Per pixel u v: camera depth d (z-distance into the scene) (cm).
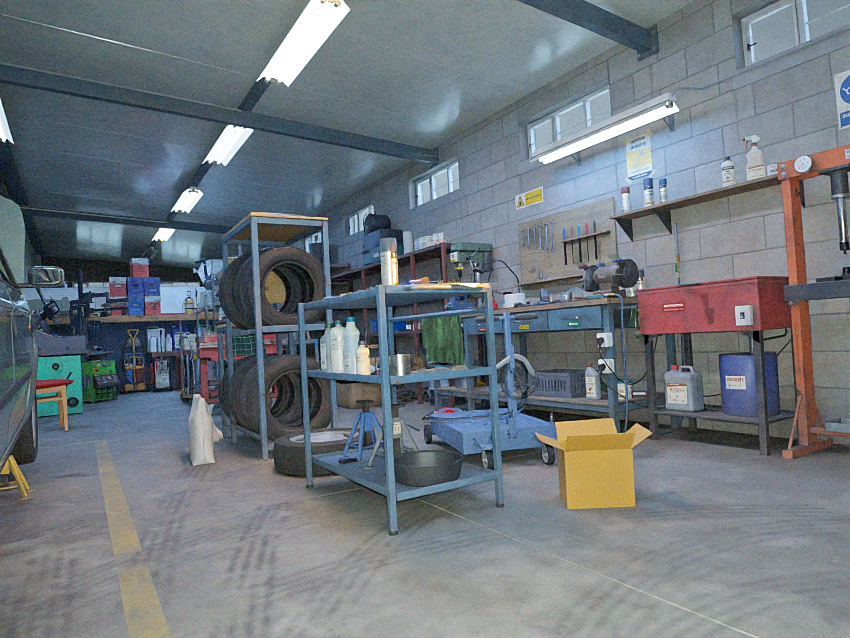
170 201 864.1
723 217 354.6
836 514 197.2
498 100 515.0
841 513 197.8
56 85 444.8
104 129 587.4
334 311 890.6
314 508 243.3
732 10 343.6
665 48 384.3
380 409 570.2
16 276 321.3
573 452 223.9
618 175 422.4
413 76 472.8
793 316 291.3
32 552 203.2
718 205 357.1
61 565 189.6
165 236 1058.5
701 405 335.5
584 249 450.3
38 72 438.6
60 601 161.5
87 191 812.6
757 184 322.4
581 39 413.2
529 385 421.3
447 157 612.3
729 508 211.8
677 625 131.8
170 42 422.3
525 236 508.3
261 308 358.4
